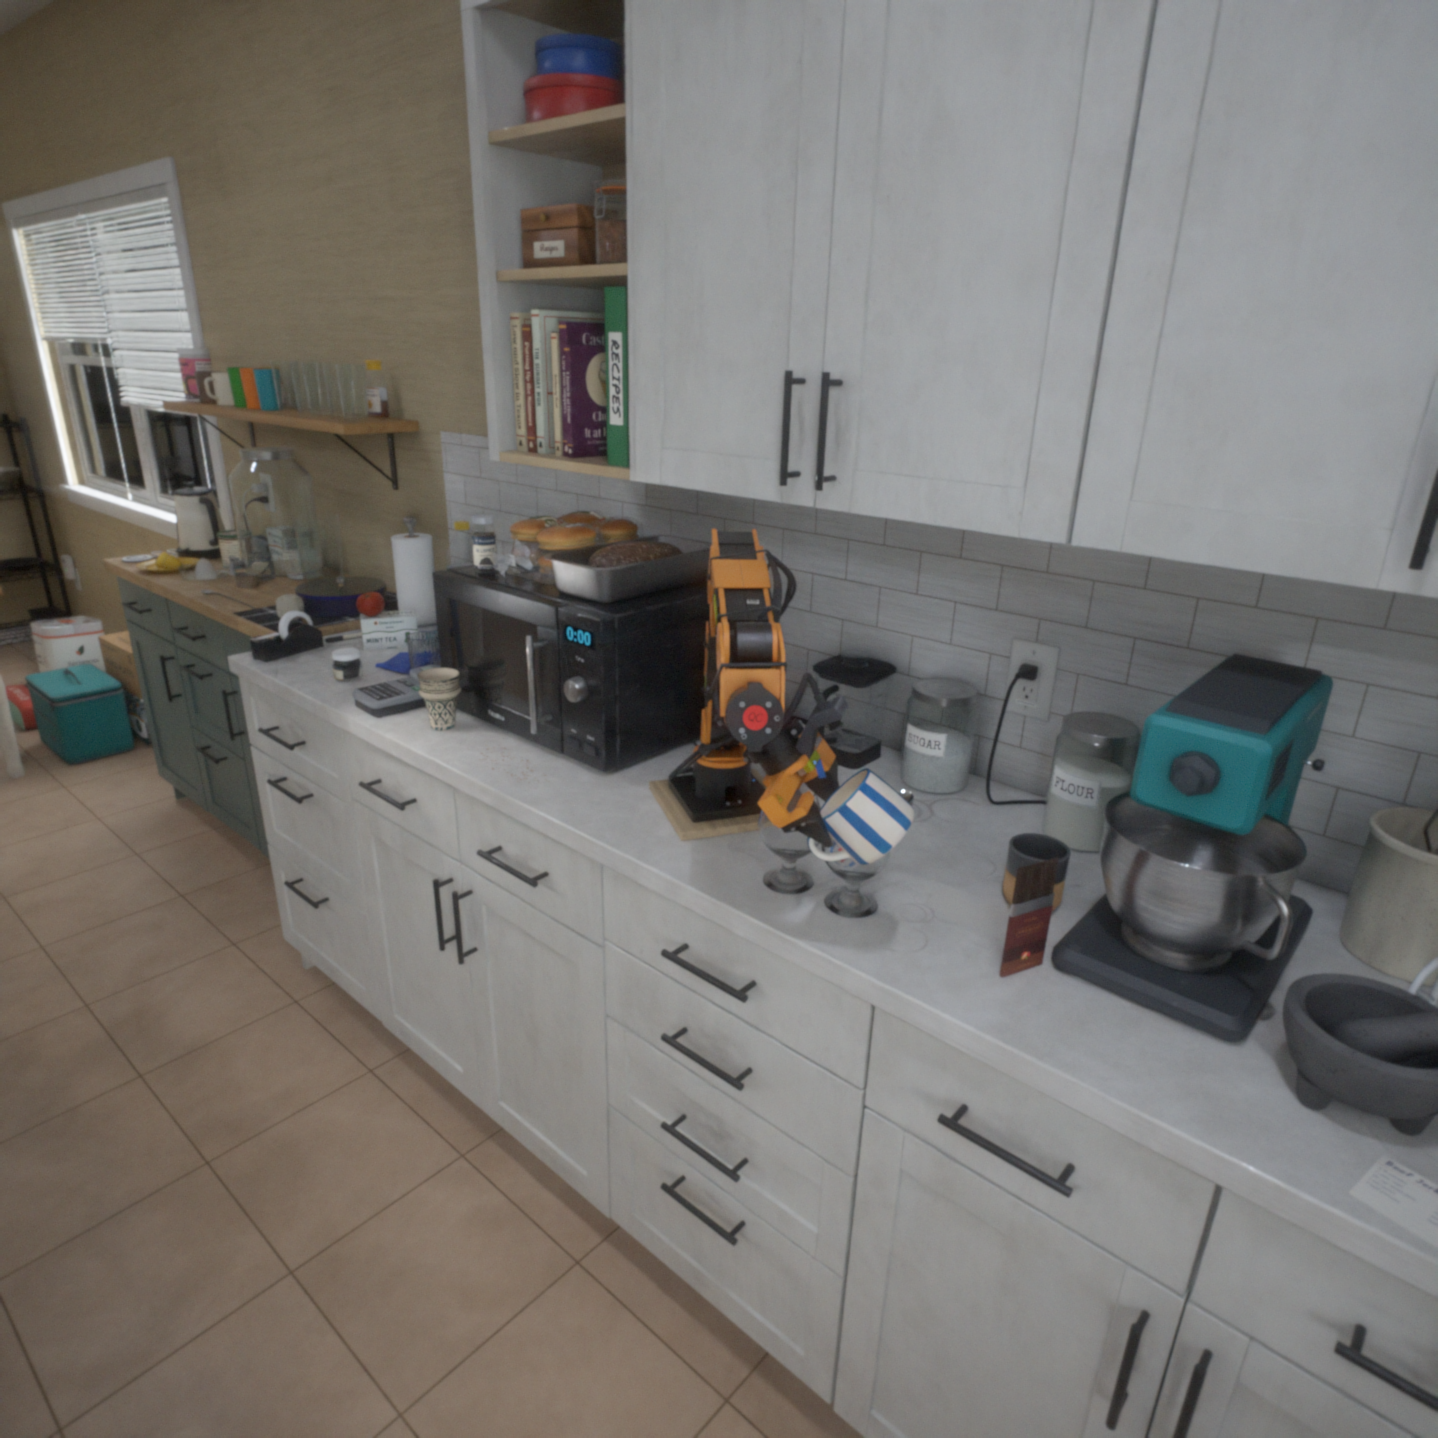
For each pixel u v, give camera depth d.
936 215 1.159
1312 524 0.976
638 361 1.537
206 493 3.179
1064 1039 1.042
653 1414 1.539
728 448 1.470
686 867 1.371
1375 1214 0.836
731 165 1.334
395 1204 1.903
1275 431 0.982
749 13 1.255
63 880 3.010
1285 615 1.300
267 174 2.758
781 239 1.312
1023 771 1.628
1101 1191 1.017
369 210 2.473
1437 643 1.195
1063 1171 1.023
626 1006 1.533
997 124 1.085
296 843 2.323
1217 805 0.999
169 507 4.081
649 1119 1.576
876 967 1.157
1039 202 1.077
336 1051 2.310
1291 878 1.036
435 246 2.330
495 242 1.767
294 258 2.780
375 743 1.846
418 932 1.998
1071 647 1.514
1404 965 1.146
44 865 3.093
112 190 3.464
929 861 1.403
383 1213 1.883
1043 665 1.548
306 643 2.284
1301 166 0.911
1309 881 1.369
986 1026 1.060
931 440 1.241
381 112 2.334
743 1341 1.655
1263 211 0.941
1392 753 1.259
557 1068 1.754
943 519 1.251
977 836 1.479
